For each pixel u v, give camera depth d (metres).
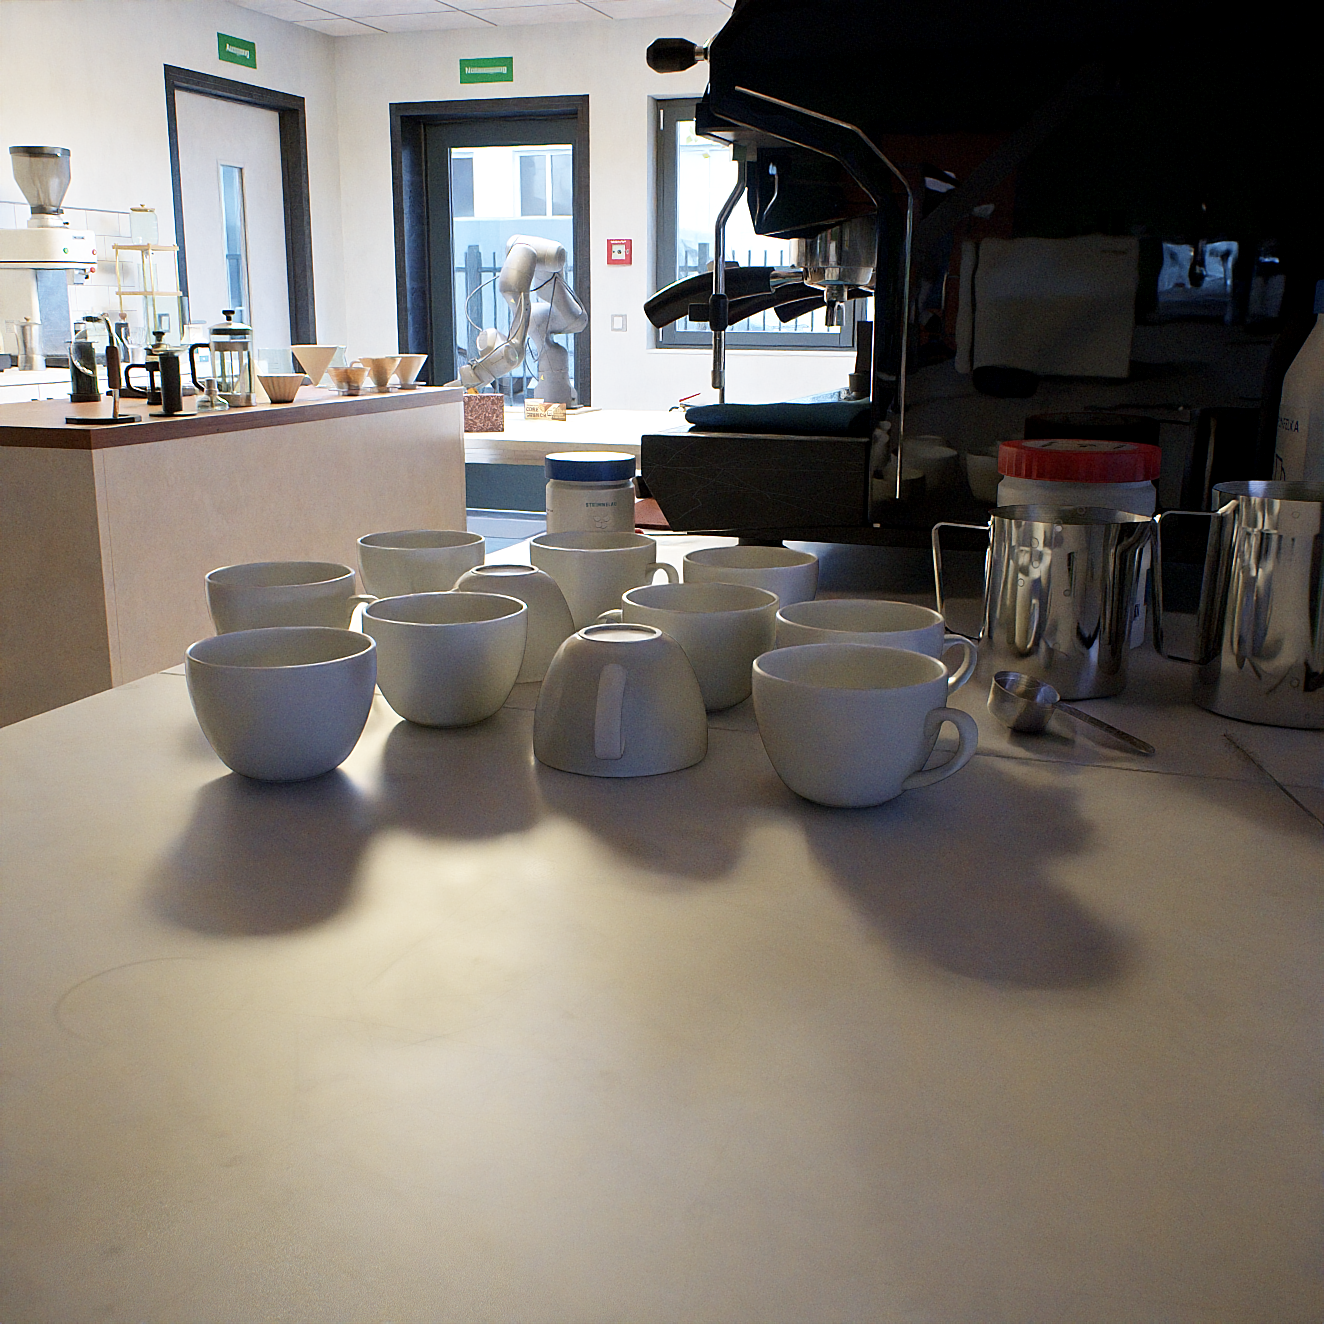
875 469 1.196
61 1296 0.358
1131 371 1.114
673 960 0.544
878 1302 0.358
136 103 6.299
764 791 0.734
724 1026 0.494
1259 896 0.606
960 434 1.166
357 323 8.014
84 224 6.061
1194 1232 0.385
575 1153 0.420
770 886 0.614
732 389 7.414
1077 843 0.665
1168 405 1.112
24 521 2.924
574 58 7.301
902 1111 0.443
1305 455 0.970
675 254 7.490
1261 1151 0.423
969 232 1.128
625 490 1.297
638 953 0.550
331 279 7.857
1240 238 1.069
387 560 1.052
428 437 4.118
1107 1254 0.376
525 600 0.940
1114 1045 0.483
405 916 0.582
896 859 0.644
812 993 0.518
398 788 0.736
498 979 0.528
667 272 7.516
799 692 0.679
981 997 0.516
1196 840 0.669
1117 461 0.994
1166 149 1.071
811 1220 0.390
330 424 3.630
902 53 1.116
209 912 0.585
